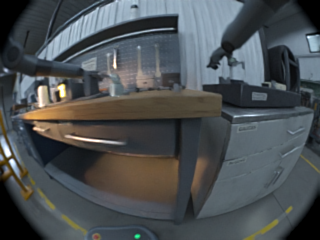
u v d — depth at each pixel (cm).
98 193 50.8
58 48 72.9
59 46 72.7
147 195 55.6
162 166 85.8
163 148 22.4
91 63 75.1
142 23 54.7
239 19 11.7
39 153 54.6
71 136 20.2
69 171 63.5
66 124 23.5
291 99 23.2
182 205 30.5
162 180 69.6
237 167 26.1
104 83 80.3
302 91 71.3
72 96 25.7
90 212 42.6
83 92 31.3
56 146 86.3
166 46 68.8
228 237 22.0
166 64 73.0
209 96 15.1
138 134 21.8
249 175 27.4
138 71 75.9
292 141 21.8
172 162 90.5
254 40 60.7
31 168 48.2
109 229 24.1
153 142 22.1
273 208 22.6
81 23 64.1
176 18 50.4
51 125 25.1
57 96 31.3
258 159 25.0
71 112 18.1
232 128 22.5
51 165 60.5
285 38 127.6
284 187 32.0
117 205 44.8
